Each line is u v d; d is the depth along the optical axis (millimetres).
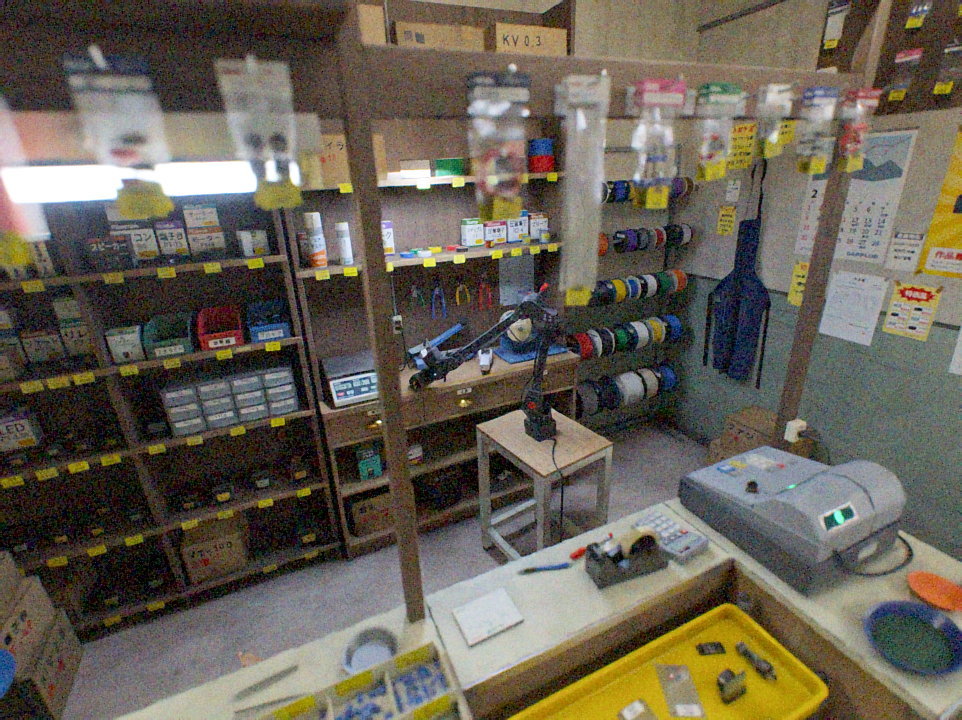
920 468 1900
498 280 2405
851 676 910
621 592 1032
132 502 1957
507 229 2265
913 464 1920
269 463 2187
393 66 646
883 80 1779
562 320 2309
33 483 1834
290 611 1925
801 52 2027
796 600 992
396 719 716
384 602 1945
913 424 1895
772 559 1052
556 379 2336
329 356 2164
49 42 503
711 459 2528
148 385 1894
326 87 621
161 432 1762
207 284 1870
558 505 2464
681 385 3006
